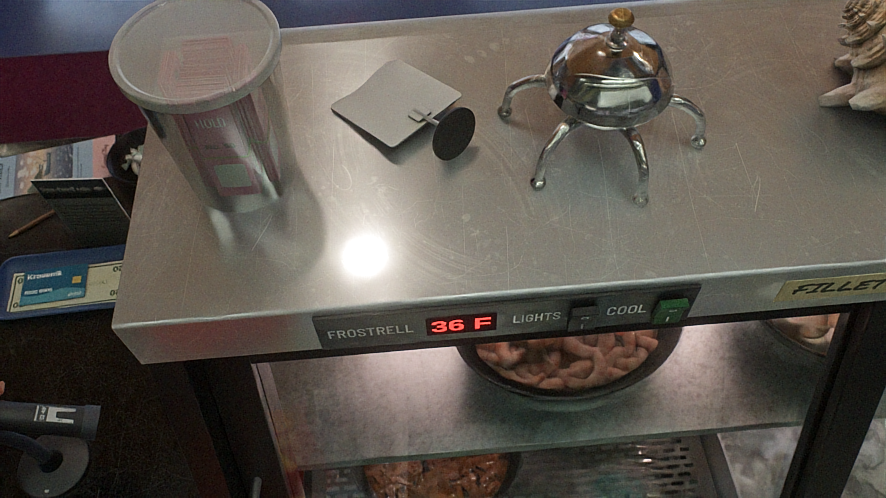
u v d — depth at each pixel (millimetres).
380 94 691
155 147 674
